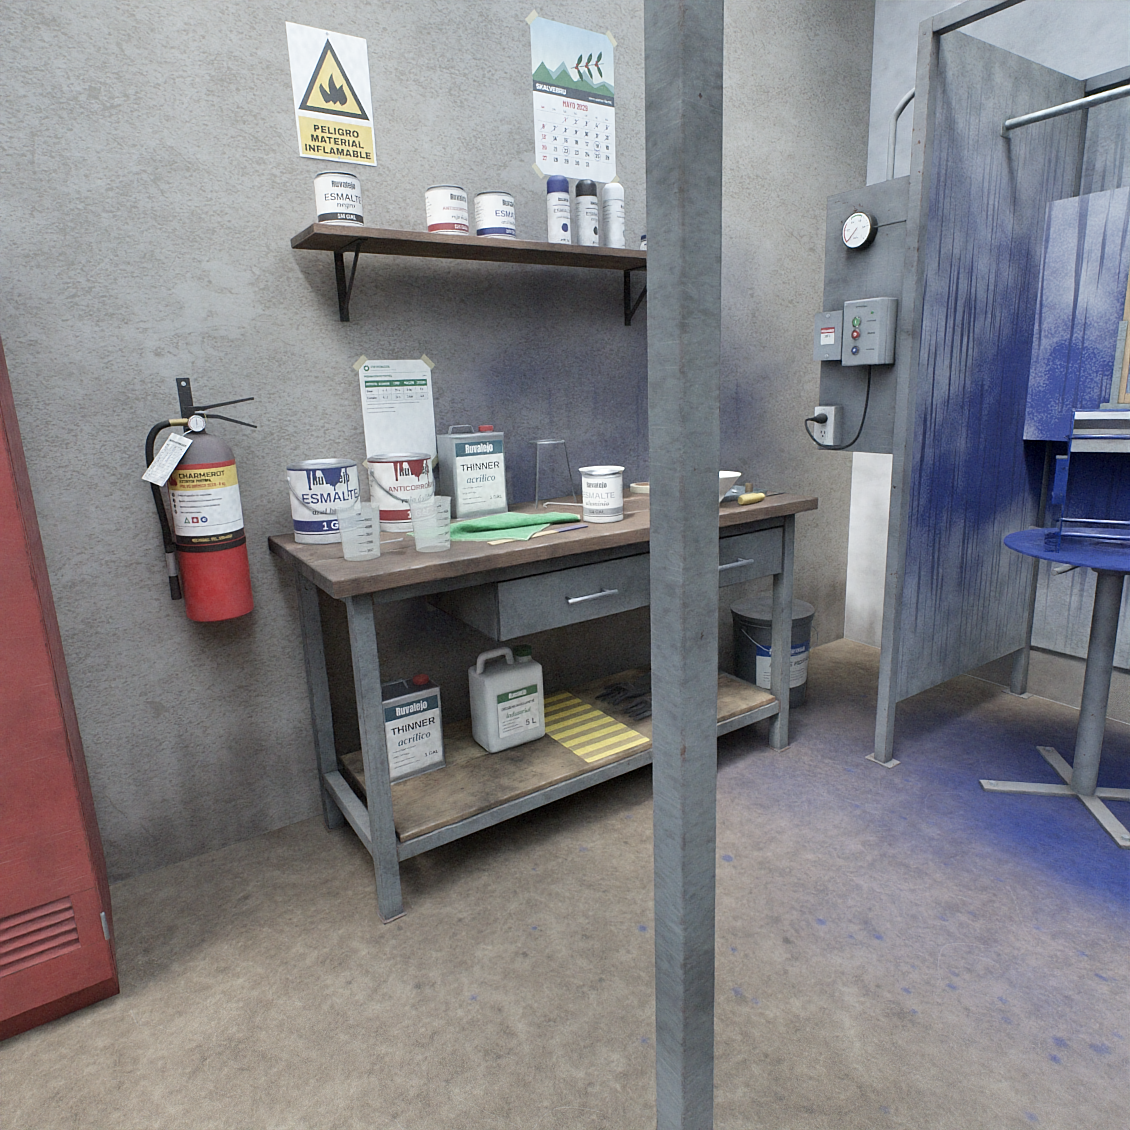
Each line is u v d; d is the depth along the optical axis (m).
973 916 1.702
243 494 1.941
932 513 2.286
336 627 2.139
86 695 1.819
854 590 3.430
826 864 1.900
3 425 1.277
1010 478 2.515
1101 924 1.664
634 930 1.696
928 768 2.340
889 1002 1.478
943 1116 1.249
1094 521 2.098
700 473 0.561
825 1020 1.443
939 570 2.363
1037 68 2.201
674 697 0.599
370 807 1.702
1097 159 2.395
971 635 2.546
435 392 2.187
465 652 2.390
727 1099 1.292
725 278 2.736
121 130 1.672
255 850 2.043
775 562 2.307
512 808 1.903
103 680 1.834
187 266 1.786
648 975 1.567
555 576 1.854
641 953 1.627
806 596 3.310
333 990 1.557
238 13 1.758
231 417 1.895
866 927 1.680
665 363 0.547
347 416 2.057
